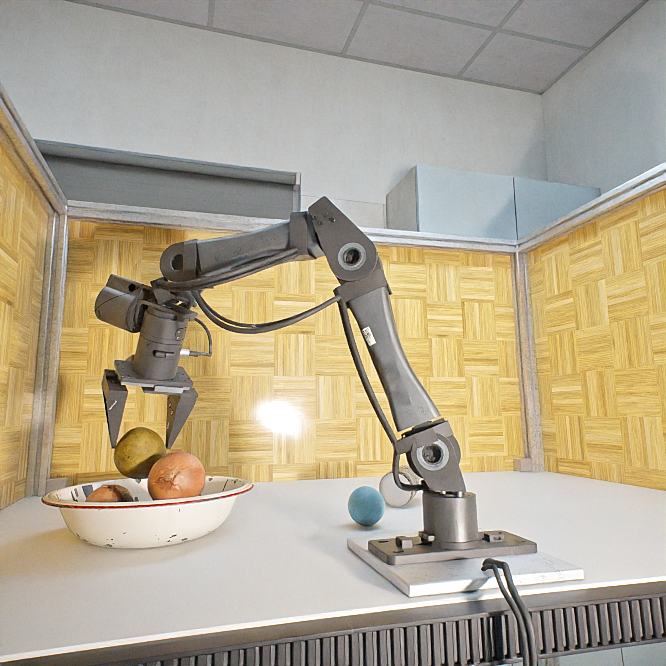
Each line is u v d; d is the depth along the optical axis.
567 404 1.453
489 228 2.126
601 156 2.335
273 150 2.254
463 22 2.228
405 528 0.796
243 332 0.636
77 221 1.330
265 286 1.435
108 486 0.767
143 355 0.732
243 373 1.381
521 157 2.638
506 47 2.386
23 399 1.133
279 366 1.410
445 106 2.553
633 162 2.171
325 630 0.437
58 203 1.218
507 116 2.653
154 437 0.748
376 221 2.345
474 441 1.531
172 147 2.128
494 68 2.528
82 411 1.263
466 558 0.588
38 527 0.851
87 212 1.302
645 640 0.512
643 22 2.160
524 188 2.209
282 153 2.264
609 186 2.284
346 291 0.670
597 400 1.349
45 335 1.233
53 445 1.235
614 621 0.507
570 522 0.834
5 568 0.626
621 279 1.288
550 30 2.289
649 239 1.215
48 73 2.035
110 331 1.309
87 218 1.310
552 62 2.495
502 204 2.163
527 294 1.616
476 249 1.595
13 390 1.066
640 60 2.164
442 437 0.608
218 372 1.364
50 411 1.209
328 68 2.397
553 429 1.504
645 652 1.696
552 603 0.495
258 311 1.418
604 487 1.208
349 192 2.328
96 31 2.115
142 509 0.658
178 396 0.770
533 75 2.587
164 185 2.125
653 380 1.193
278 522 0.851
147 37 2.172
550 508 0.952
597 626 0.505
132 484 0.886
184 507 0.679
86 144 2.032
